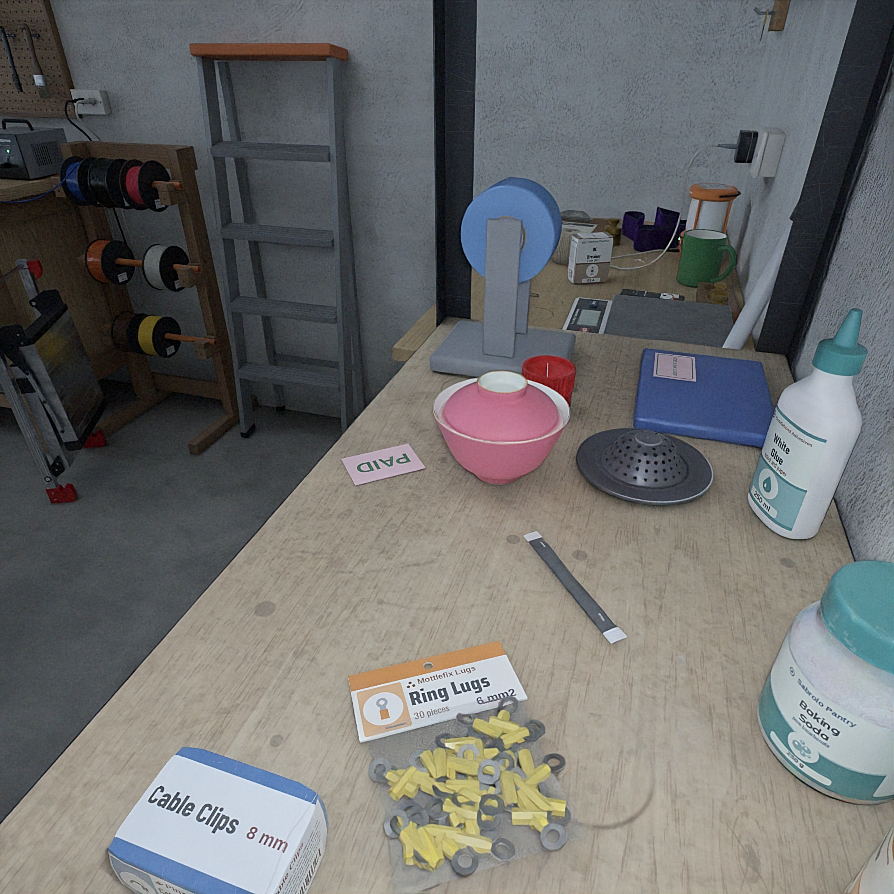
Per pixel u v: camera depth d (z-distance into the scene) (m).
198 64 1.821
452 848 0.271
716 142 1.621
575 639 0.390
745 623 0.401
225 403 2.395
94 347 2.412
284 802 0.267
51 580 1.726
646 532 0.476
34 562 1.786
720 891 0.273
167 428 2.416
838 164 0.642
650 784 0.313
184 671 0.370
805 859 0.284
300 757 0.325
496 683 0.356
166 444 2.318
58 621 1.602
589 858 0.284
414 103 1.792
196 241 2.060
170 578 1.732
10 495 2.054
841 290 0.612
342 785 0.312
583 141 1.712
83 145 2.060
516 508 0.501
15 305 2.078
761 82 1.447
